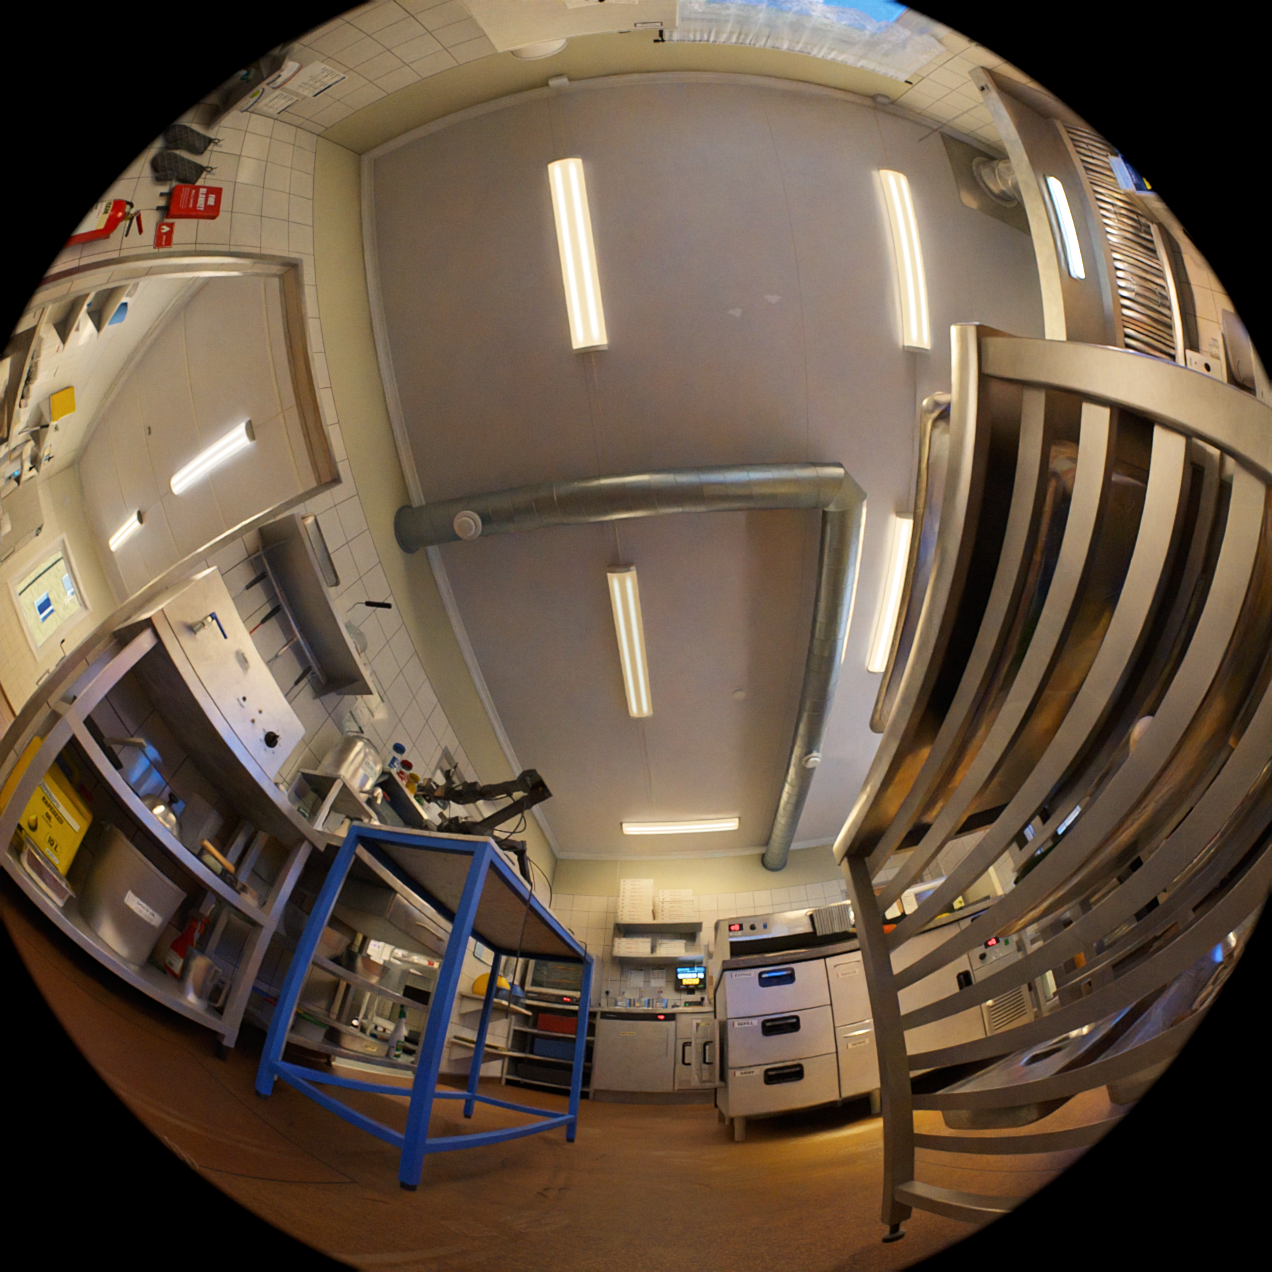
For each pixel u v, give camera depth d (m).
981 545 0.334
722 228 1.451
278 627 1.322
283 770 1.263
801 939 1.813
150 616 0.503
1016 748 0.371
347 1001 1.113
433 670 2.561
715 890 4.063
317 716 1.512
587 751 3.559
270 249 0.793
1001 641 0.298
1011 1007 0.784
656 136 1.107
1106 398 0.103
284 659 1.347
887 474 2.130
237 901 0.609
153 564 2.684
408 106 0.658
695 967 3.245
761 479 1.972
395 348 1.848
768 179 1.225
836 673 2.601
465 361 1.922
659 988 3.190
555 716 3.346
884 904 0.486
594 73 0.734
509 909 1.182
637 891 3.848
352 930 1.391
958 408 0.258
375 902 1.129
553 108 0.961
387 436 2.039
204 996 0.373
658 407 2.058
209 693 0.700
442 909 1.238
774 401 1.985
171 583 0.799
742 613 2.732
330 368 1.466
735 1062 1.037
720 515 2.379
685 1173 0.469
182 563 0.841
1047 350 0.136
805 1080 0.898
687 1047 2.228
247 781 0.794
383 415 1.974
